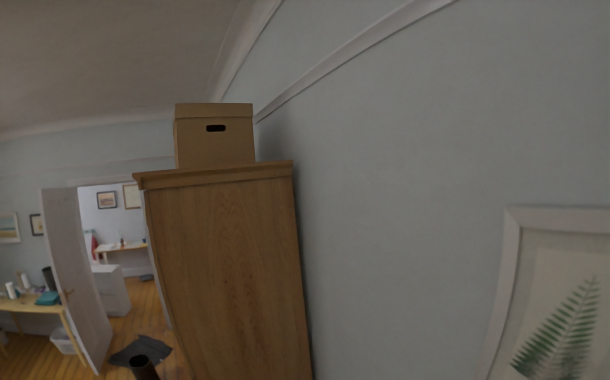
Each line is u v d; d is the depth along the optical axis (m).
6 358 0.837
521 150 0.295
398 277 0.564
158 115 2.709
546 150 0.255
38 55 0.873
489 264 0.352
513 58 0.276
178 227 0.791
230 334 0.853
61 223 1.753
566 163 0.225
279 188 0.967
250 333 0.891
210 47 1.562
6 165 1.655
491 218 0.352
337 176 0.767
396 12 0.449
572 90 0.197
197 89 2.356
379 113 0.581
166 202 0.774
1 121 1.375
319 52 0.778
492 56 0.310
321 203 0.866
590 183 0.188
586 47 0.154
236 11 1.177
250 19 1.240
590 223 0.174
